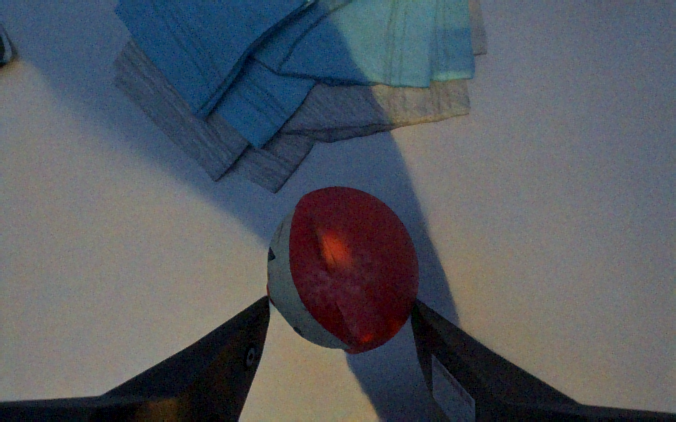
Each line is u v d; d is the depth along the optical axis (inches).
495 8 6.83
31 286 6.77
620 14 6.74
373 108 6.37
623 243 6.44
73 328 6.68
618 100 6.62
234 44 5.61
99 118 6.96
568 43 6.73
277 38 5.75
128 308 6.67
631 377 6.27
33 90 7.05
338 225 3.78
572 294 6.40
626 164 6.53
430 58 6.21
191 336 6.59
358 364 6.45
